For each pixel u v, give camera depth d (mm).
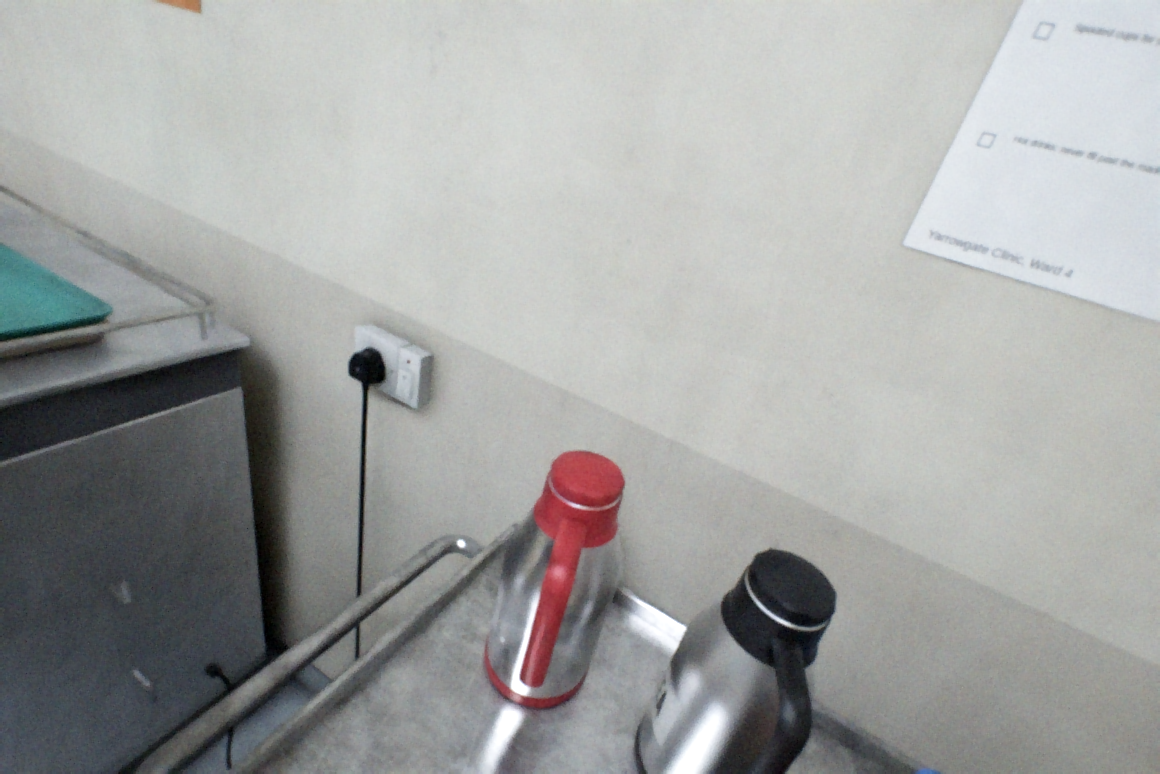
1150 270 401
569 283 630
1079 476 465
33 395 617
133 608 851
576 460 463
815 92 460
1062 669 523
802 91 464
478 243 670
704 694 414
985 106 412
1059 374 448
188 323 816
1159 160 380
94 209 1059
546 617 410
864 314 499
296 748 453
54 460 673
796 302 523
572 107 559
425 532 917
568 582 399
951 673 576
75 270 879
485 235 661
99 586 788
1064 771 555
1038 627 520
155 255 1014
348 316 824
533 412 720
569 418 696
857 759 560
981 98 412
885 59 431
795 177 488
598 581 465
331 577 1114
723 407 594
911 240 462
